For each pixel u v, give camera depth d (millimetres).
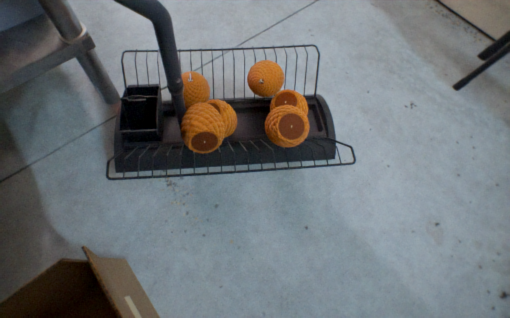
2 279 585
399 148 741
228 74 828
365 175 706
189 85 611
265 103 740
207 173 544
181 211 655
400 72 850
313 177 700
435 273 614
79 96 780
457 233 652
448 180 707
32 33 556
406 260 624
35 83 794
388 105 798
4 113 751
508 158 738
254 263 612
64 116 752
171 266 605
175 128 717
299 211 663
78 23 538
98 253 611
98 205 655
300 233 642
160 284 590
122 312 353
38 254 607
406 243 639
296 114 549
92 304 548
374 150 736
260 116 745
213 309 573
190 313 569
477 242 645
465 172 717
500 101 815
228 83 814
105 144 721
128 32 886
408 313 580
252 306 577
